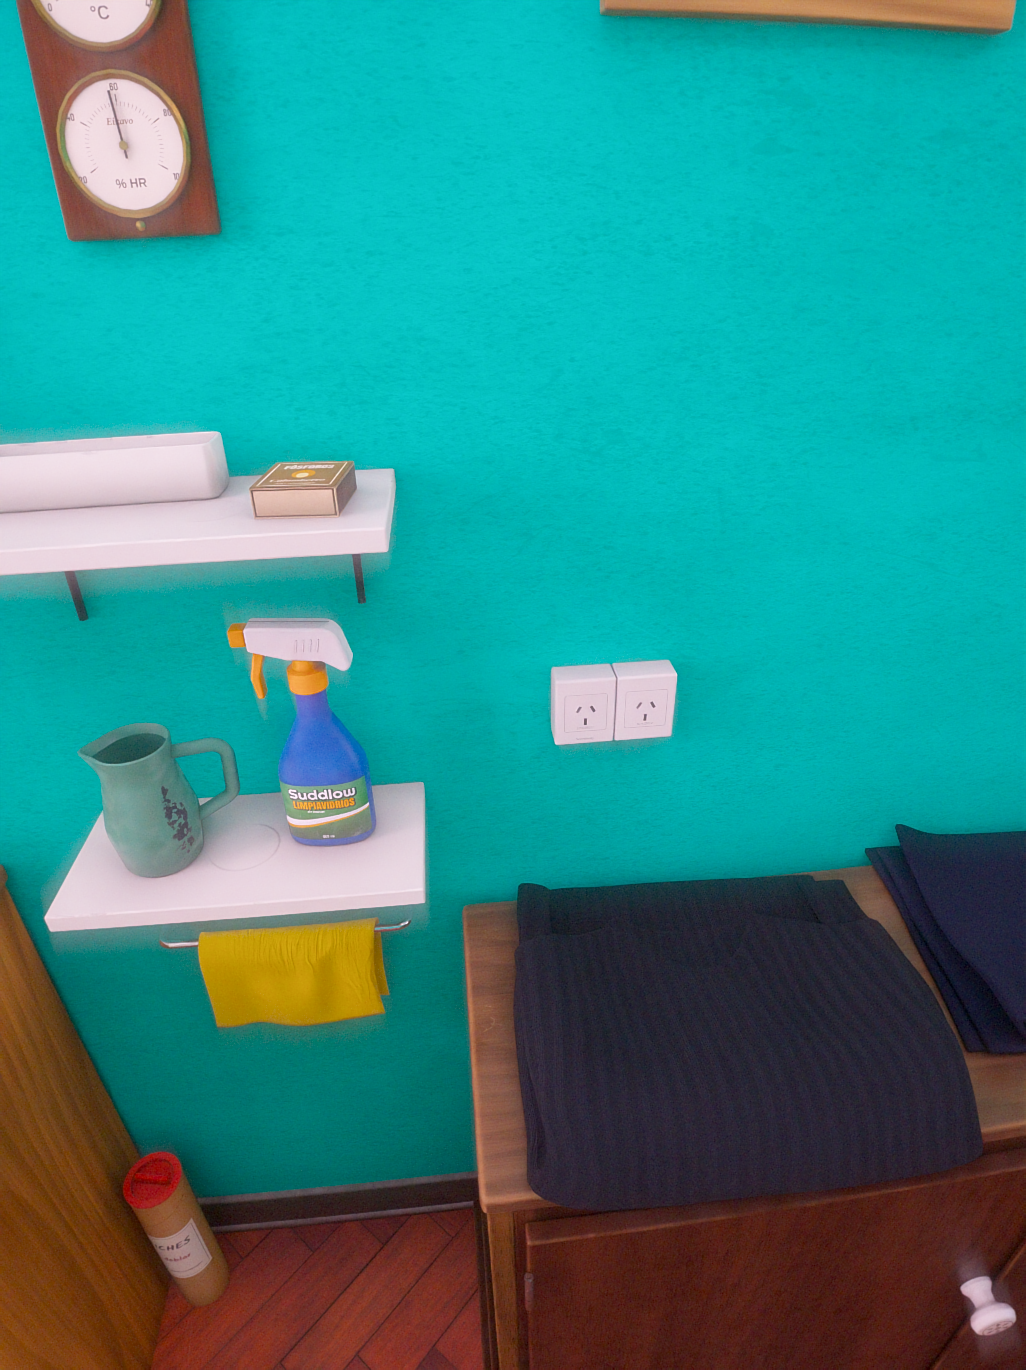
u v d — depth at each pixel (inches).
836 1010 27.12
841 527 28.66
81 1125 36.33
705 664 30.96
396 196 22.01
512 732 31.56
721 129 21.99
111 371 23.42
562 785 33.16
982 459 27.91
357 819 28.28
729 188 22.78
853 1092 23.54
